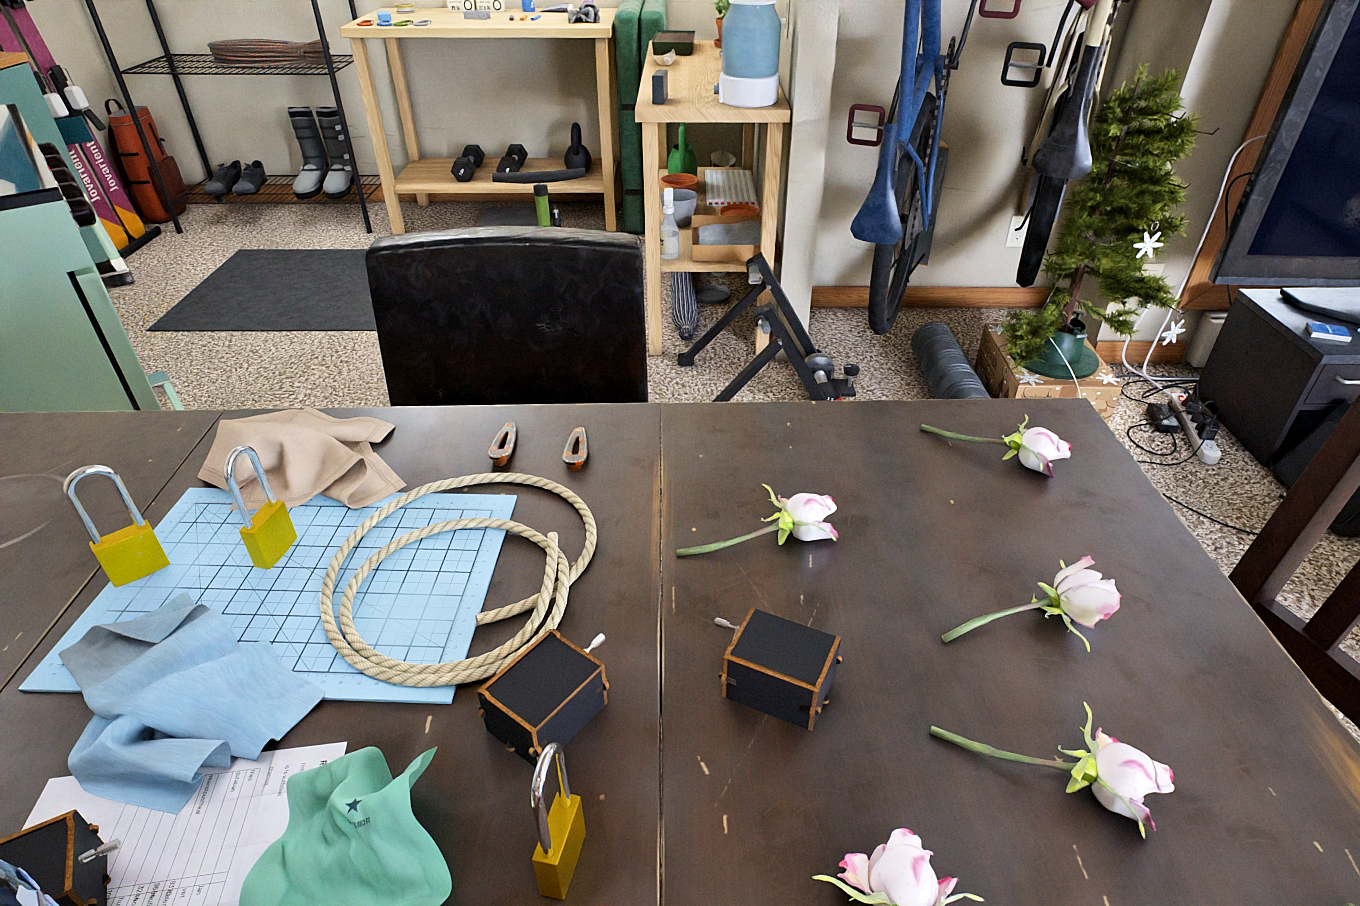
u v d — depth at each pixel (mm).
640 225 3618
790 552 665
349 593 611
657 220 2488
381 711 540
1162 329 2441
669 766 508
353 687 552
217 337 2875
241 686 537
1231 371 2407
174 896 443
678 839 470
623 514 703
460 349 1144
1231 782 500
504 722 501
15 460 763
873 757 513
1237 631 598
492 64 3643
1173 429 2396
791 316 2535
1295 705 545
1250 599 864
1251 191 2082
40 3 3282
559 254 1091
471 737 524
